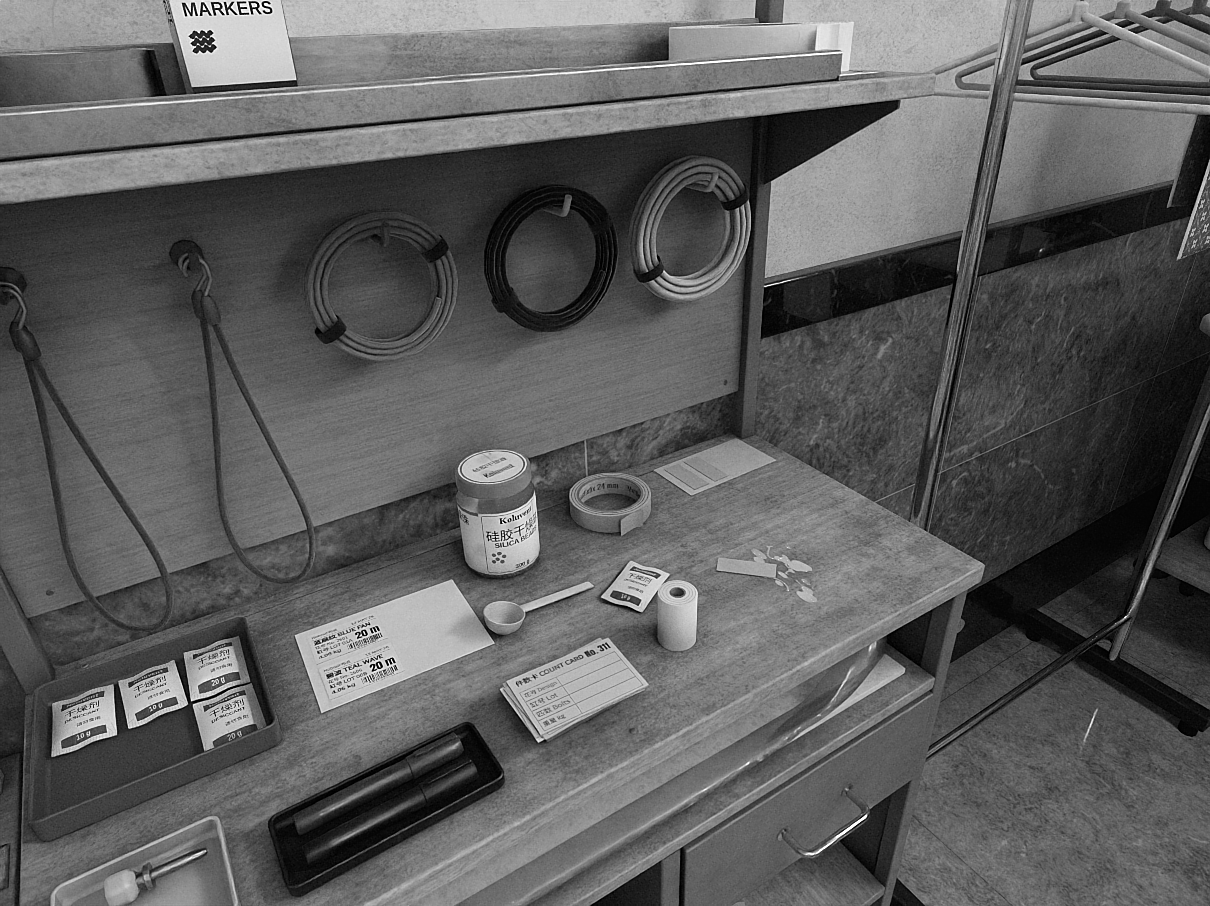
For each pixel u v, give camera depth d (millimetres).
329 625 806
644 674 734
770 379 1176
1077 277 1531
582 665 711
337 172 712
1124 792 1605
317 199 712
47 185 425
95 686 735
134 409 700
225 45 589
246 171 473
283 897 557
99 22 620
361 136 499
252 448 771
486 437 912
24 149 422
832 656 761
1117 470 2018
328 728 690
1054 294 1510
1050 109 1308
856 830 1178
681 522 951
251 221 690
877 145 1128
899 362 1331
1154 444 2081
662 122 611
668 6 871
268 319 731
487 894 716
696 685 720
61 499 683
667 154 890
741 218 916
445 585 857
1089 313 1613
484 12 771
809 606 810
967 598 1834
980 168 863
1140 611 2075
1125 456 2009
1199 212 1134
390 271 774
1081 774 1646
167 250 665
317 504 832
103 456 702
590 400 972
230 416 748
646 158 877
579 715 661
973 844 1517
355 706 711
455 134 530
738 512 966
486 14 773
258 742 661
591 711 664
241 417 753
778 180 1056
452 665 752
